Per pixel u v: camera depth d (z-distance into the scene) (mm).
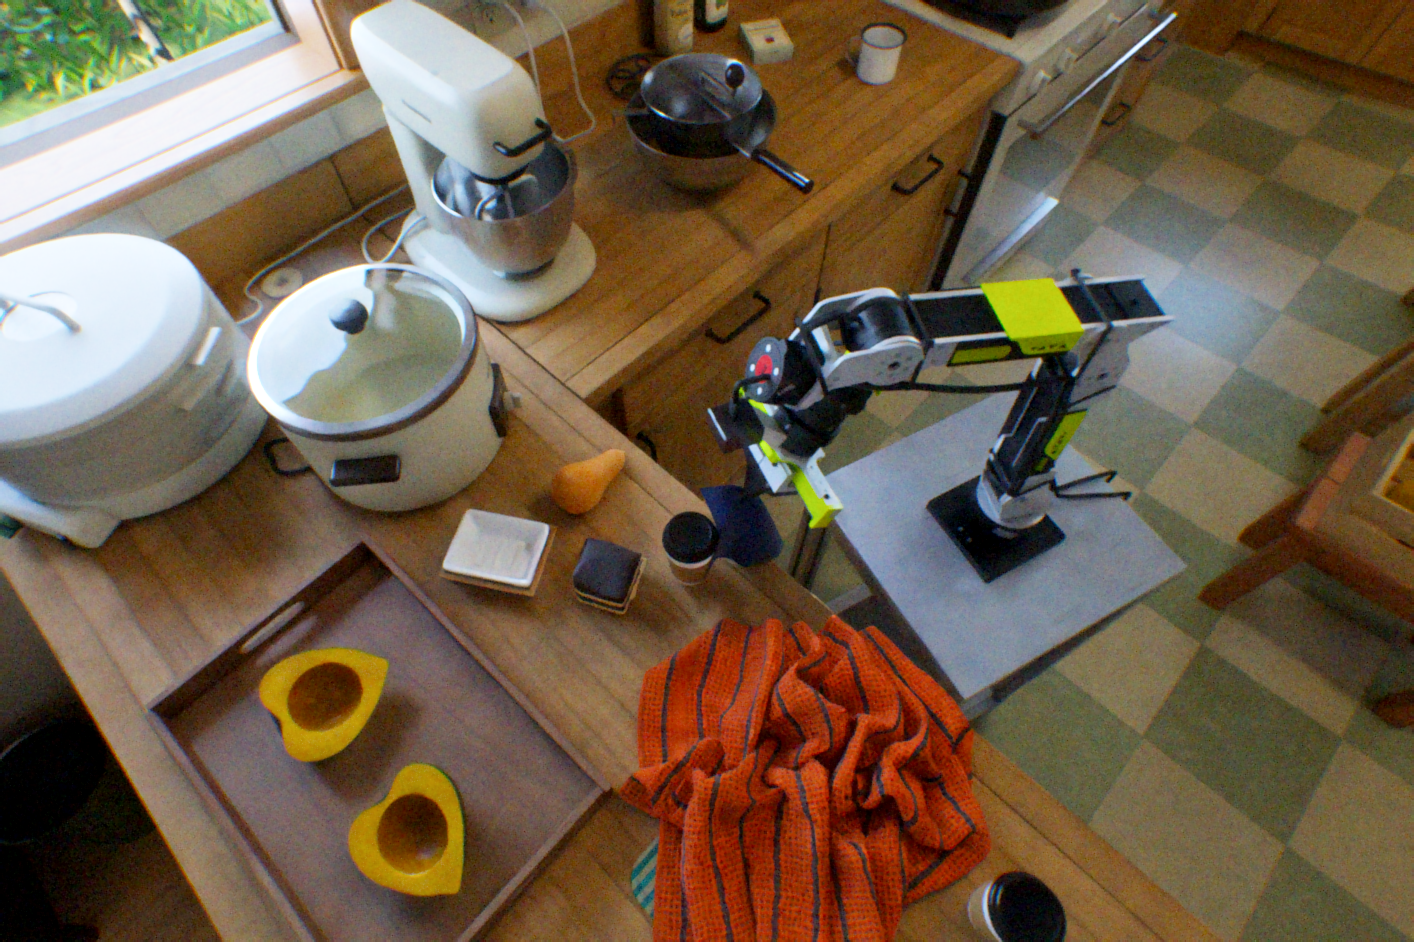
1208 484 2057
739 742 818
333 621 923
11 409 831
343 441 844
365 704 831
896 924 735
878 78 1497
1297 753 1690
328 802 815
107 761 1455
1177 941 743
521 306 1164
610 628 920
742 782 764
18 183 1051
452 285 950
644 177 1372
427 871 738
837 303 679
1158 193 2691
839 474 1151
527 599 942
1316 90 2980
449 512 1010
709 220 1307
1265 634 1833
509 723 855
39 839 1408
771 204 1327
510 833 795
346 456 875
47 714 1562
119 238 985
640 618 927
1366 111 2900
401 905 762
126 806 1525
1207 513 2010
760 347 700
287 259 1269
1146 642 1826
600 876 779
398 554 978
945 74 1530
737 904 743
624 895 770
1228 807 1634
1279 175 2725
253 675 890
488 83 932
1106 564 1065
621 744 848
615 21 1507
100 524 961
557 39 1438
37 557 984
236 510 1016
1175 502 2029
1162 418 2175
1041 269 2502
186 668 903
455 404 894
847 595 1757
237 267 1248
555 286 1182
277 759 839
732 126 1209
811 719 800
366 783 824
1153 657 1807
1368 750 1694
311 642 910
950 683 986
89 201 1031
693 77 1312
